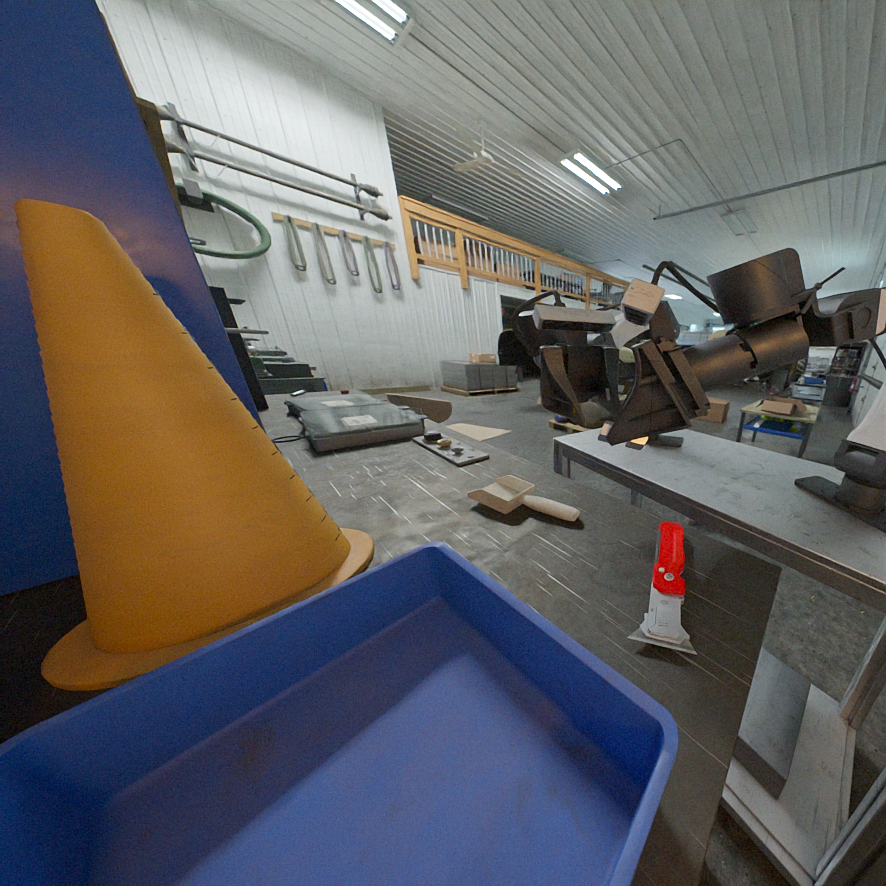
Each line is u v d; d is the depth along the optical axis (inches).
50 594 10.26
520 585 11.74
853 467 16.18
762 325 9.32
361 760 6.58
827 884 16.81
